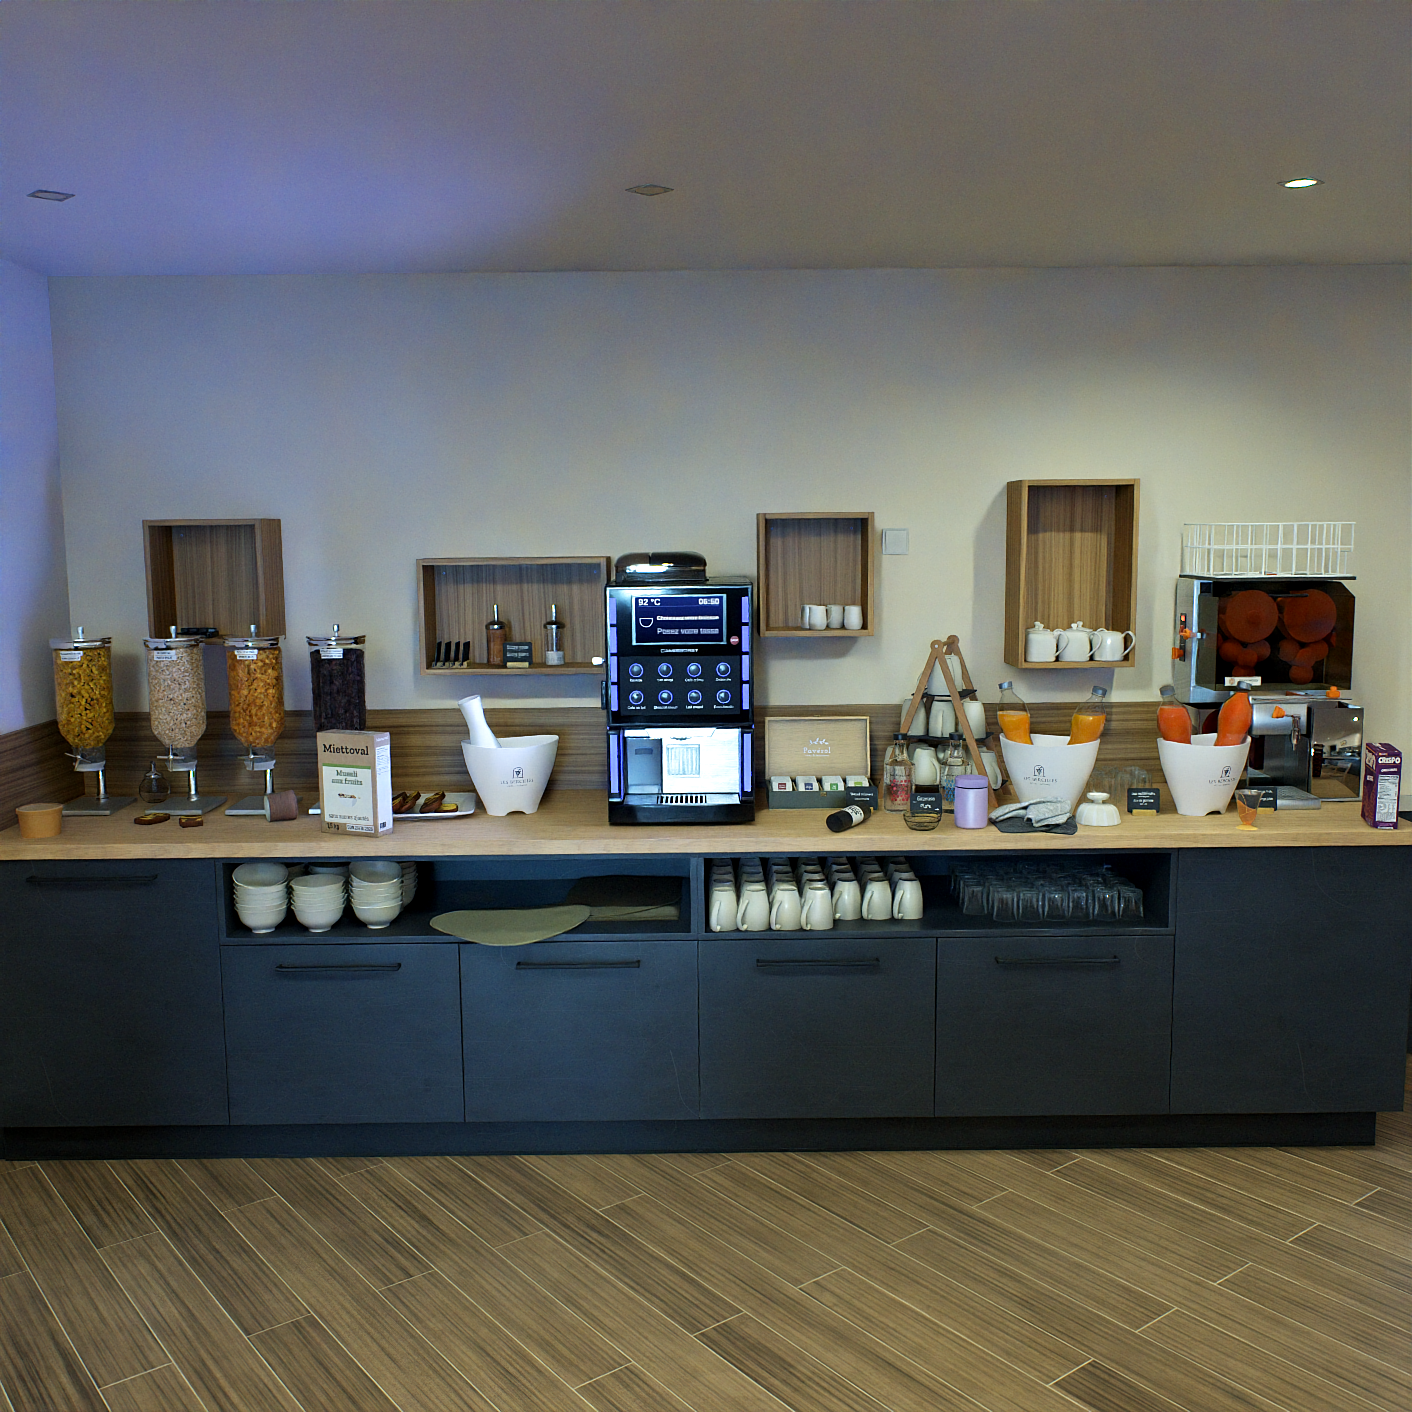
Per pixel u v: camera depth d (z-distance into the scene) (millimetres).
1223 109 2685
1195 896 3815
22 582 4122
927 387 4354
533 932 3826
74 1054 3858
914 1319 3114
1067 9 2155
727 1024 3856
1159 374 4352
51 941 3817
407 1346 3030
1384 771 3773
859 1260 3367
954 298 4320
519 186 3234
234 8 2118
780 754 4323
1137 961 3838
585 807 4199
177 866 3792
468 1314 3151
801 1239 3468
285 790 4487
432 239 3813
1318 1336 3034
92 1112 3879
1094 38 2285
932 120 2739
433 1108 3882
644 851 3772
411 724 4461
